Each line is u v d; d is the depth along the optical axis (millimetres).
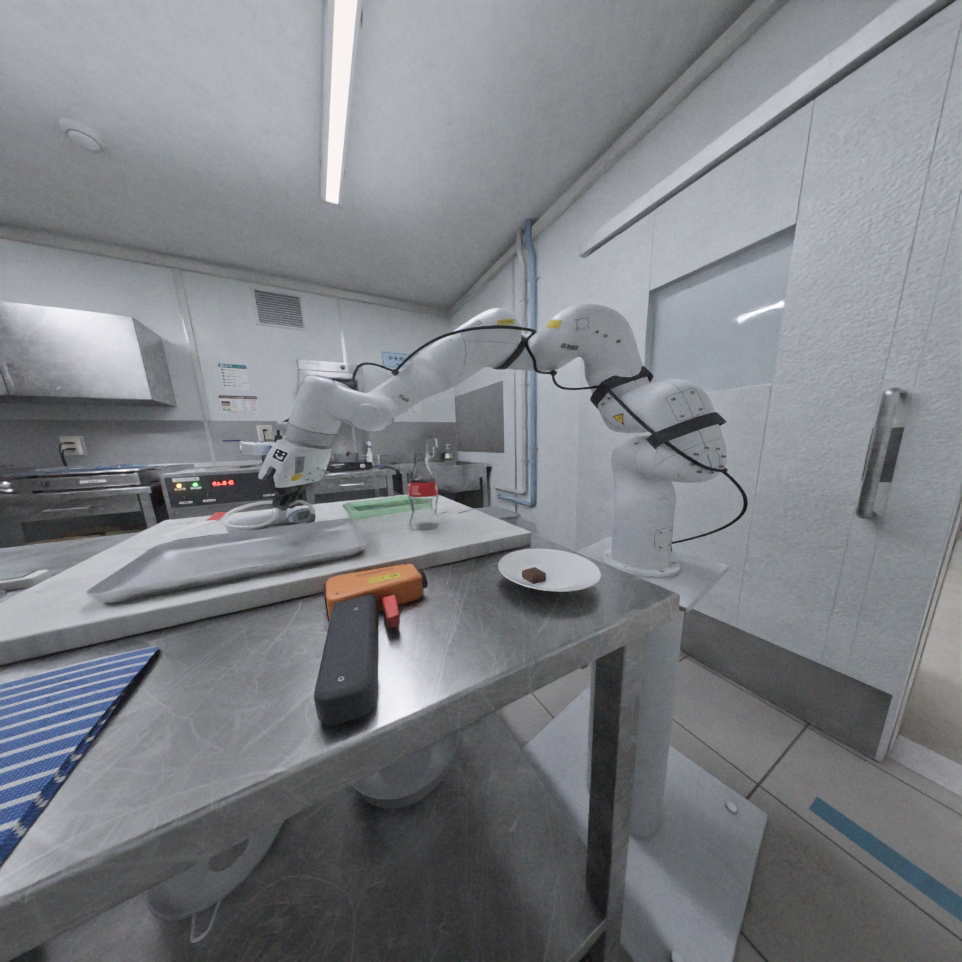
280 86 919
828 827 608
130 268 1650
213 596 295
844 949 464
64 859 124
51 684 209
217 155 1130
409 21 785
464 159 1173
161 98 941
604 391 463
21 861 123
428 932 400
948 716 834
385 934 399
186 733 177
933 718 830
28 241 1468
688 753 756
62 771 156
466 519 557
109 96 932
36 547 533
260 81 905
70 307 1574
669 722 553
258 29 792
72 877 120
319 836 501
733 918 491
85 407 1653
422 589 319
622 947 468
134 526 1655
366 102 968
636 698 349
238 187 1271
